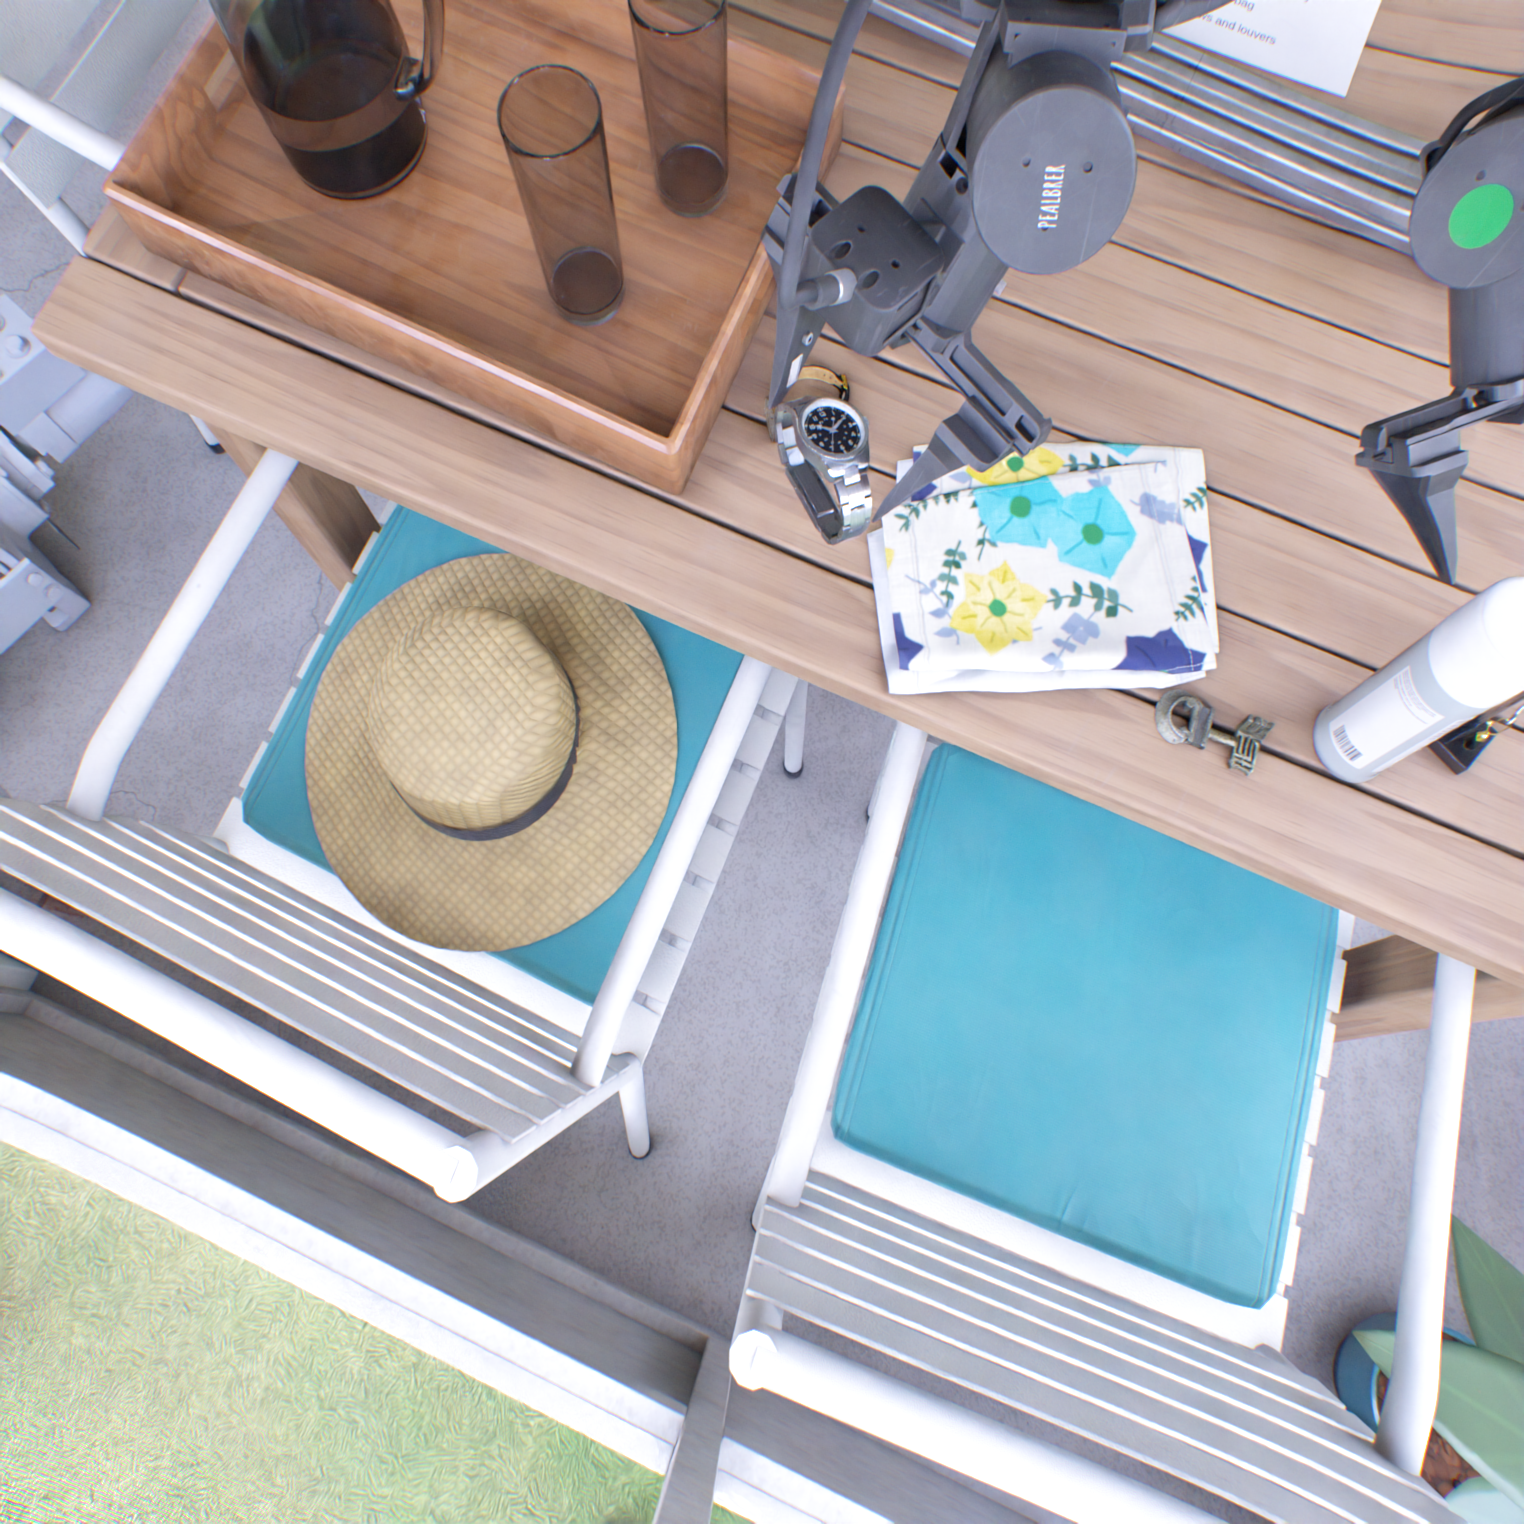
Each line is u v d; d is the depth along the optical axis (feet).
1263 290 2.710
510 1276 3.942
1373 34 2.914
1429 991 2.985
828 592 2.488
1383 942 3.307
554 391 2.412
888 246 1.448
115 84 3.878
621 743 3.278
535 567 3.454
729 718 2.819
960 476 2.550
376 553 3.490
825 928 4.719
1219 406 2.620
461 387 2.566
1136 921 3.201
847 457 1.816
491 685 2.953
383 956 2.895
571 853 3.197
